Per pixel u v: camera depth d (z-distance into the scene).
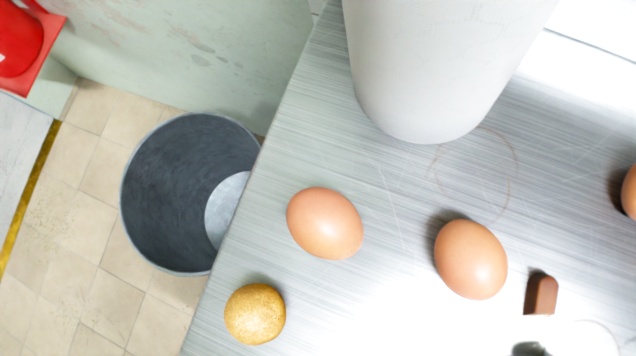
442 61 0.177
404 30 0.166
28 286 1.286
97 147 1.340
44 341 1.237
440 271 0.253
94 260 1.261
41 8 0.773
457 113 0.239
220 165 1.144
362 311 0.282
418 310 0.277
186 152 0.998
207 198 1.222
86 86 1.401
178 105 1.267
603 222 0.266
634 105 0.277
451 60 0.175
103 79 1.306
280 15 0.501
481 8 0.136
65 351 1.218
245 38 0.606
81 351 1.209
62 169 1.349
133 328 1.196
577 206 0.271
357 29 0.201
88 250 1.271
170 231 1.005
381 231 0.291
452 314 0.272
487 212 0.282
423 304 0.277
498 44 0.162
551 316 0.260
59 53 1.162
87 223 1.291
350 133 0.309
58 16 0.789
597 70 0.287
